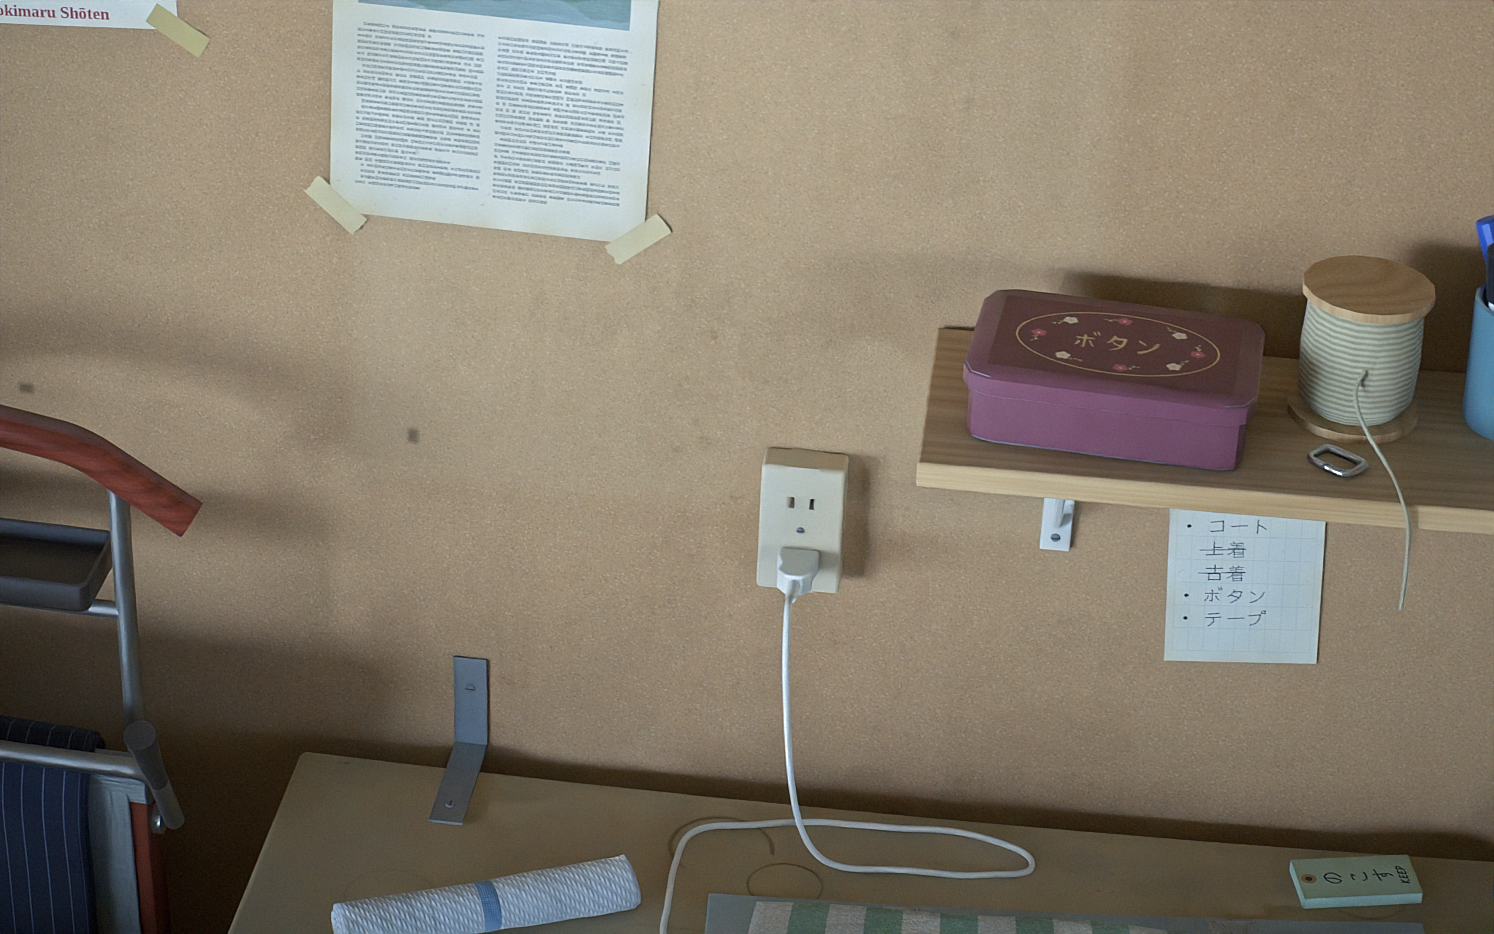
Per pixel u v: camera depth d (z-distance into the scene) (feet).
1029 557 6.989
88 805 6.678
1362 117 6.492
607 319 6.817
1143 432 6.234
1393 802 7.198
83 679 7.334
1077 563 6.986
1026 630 7.069
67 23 6.611
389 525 7.080
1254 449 6.344
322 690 7.287
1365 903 6.940
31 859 6.680
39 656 7.317
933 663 7.124
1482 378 6.398
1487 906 6.960
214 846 7.512
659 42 6.537
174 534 7.137
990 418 6.276
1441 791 7.177
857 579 7.045
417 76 6.603
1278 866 7.069
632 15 6.510
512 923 6.640
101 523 7.142
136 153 6.734
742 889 6.879
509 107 6.617
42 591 6.632
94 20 6.604
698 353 6.835
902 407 6.854
